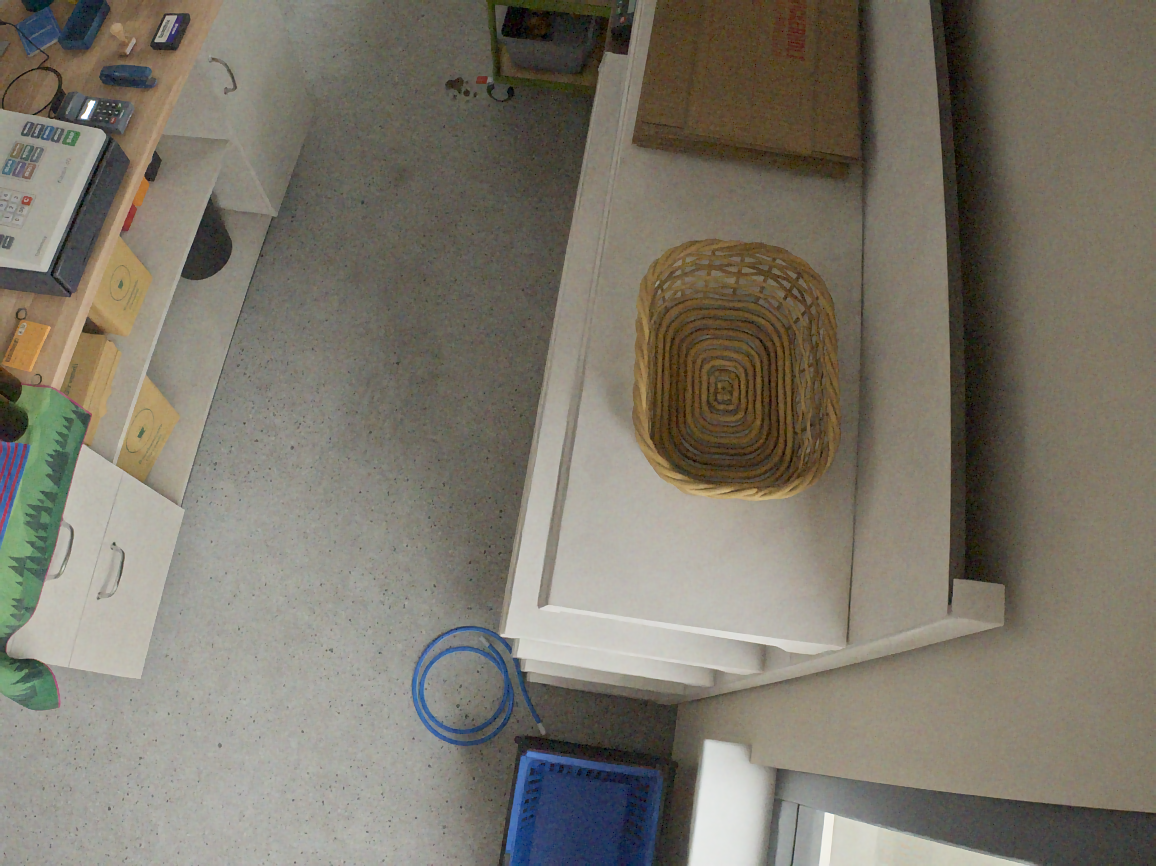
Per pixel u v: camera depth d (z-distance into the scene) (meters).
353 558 2.443
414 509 2.497
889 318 0.804
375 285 2.754
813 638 0.779
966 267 0.785
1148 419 0.466
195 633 2.357
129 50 1.936
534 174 2.911
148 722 2.264
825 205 0.946
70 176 1.654
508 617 1.117
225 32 2.149
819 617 0.786
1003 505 0.644
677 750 2.178
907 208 0.788
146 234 2.243
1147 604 0.438
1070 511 0.542
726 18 0.974
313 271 2.771
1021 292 0.661
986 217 0.749
